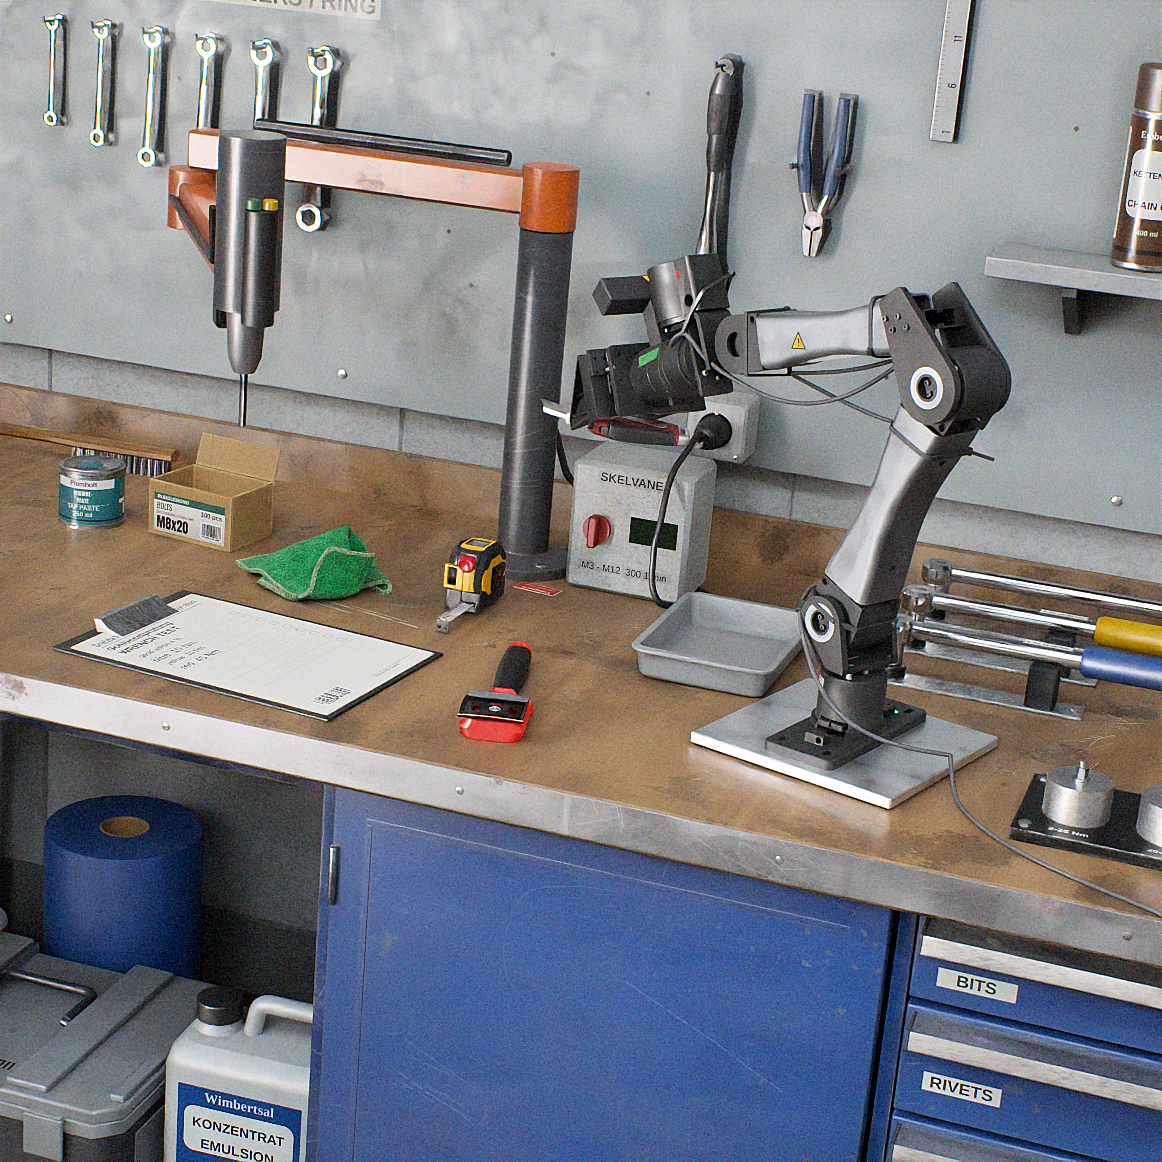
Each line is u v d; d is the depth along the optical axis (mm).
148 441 2999
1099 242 2533
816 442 2701
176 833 2964
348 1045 2269
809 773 2138
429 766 2117
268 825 3120
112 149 2903
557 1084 2201
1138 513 2598
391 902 2208
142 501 2815
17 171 2957
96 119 2878
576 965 2159
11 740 3224
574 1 2656
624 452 2632
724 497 2778
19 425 2959
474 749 2157
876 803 2101
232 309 2272
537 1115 2218
